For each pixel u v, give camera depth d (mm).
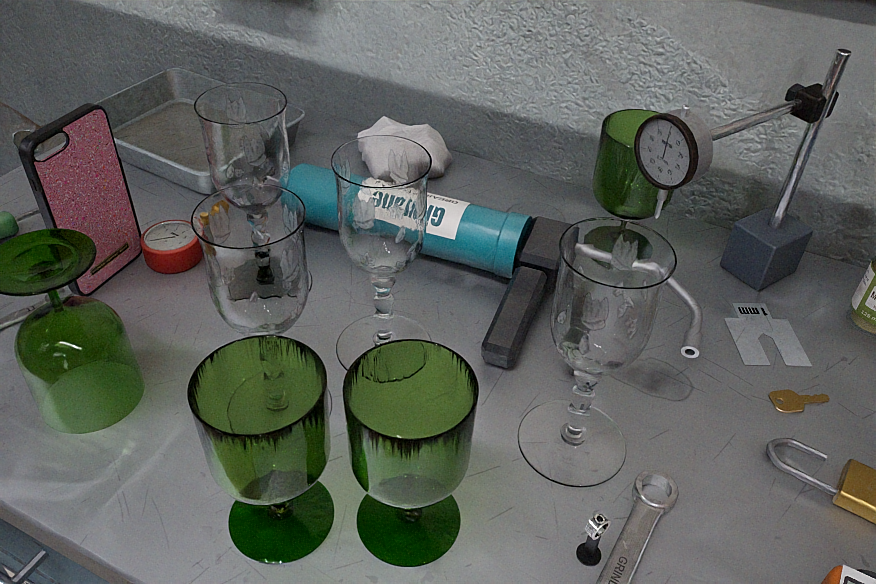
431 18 847
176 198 824
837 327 702
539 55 814
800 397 631
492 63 845
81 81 1193
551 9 778
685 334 646
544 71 822
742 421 611
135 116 947
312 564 504
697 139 556
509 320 648
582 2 760
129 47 1098
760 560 518
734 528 536
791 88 659
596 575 505
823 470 577
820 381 648
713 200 819
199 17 1003
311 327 677
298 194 758
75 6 1100
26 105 1299
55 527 518
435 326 684
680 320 702
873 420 617
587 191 863
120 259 722
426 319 691
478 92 875
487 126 896
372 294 714
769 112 626
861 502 539
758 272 727
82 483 546
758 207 800
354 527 526
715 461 580
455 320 691
